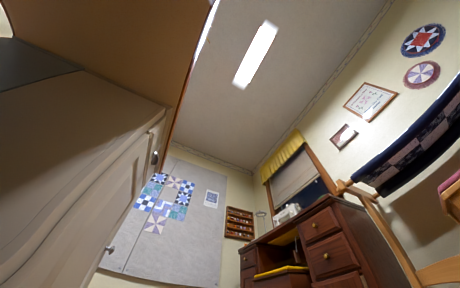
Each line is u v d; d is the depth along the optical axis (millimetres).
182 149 2557
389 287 445
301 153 1887
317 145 1683
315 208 864
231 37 1700
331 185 1293
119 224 511
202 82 2022
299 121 2224
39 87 324
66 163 248
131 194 554
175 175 2034
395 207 794
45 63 399
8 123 217
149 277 1082
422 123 527
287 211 1280
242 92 2110
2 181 159
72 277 247
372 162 683
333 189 1257
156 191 1716
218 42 1731
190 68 525
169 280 1136
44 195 191
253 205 2379
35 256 147
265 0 1475
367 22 1539
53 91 345
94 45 464
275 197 2096
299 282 749
